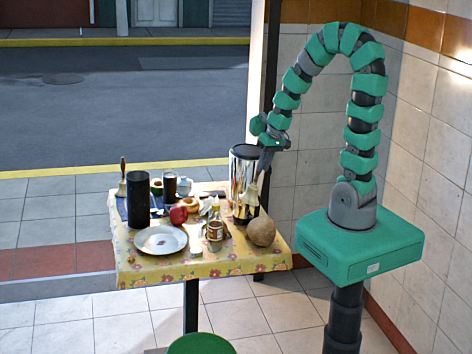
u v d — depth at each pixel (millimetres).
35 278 3308
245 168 2206
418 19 2547
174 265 2031
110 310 3068
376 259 1688
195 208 2401
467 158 2265
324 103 3209
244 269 2112
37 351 2737
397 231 1778
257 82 3105
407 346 2779
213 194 2578
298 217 3421
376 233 1760
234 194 2276
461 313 2349
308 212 3429
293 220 3418
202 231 2272
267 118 1947
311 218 1833
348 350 1903
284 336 2941
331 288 3366
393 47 2769
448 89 2363
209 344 2137
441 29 2384
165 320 3015
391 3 2763
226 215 2411
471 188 2251
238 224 2341
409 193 2699
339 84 3194
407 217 2727
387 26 2813
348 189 1736
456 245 2362
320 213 1869
